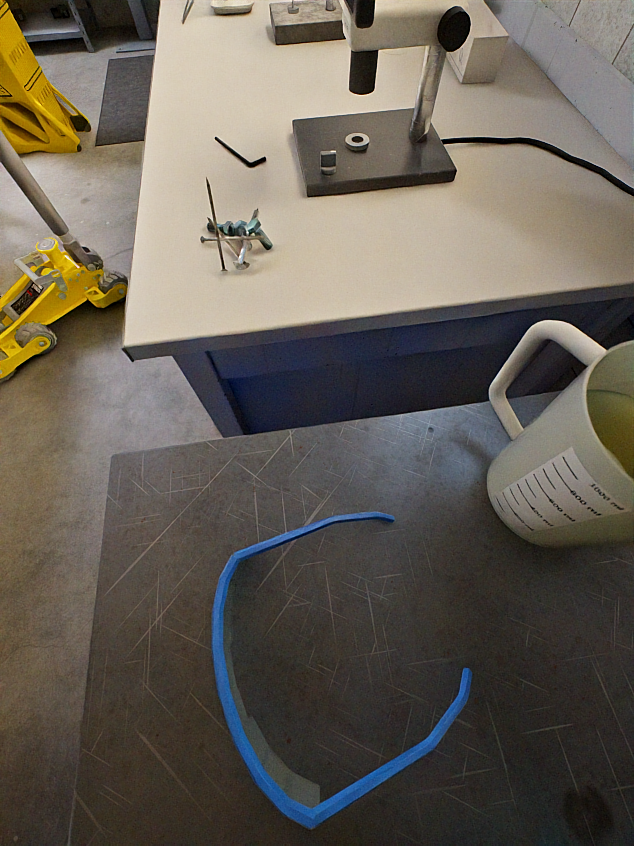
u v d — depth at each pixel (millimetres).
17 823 886
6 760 939
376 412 843
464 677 257
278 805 204
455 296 432
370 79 467
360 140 550
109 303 1574
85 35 2709
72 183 2048
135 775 245
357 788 210
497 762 245
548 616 283
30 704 991
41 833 878
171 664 273
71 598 1105
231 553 307
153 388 1435
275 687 266
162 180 544
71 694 999
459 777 242
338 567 301
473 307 436
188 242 482
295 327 421
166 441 1332
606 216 491
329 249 471
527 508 268
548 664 269
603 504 201
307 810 205
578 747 248
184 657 275
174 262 465
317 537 312
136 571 302
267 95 653
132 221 1892
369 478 334
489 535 310
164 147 584
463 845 228
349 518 285
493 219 492
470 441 349
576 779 241
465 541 308
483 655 272
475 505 322
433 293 435
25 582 1128
